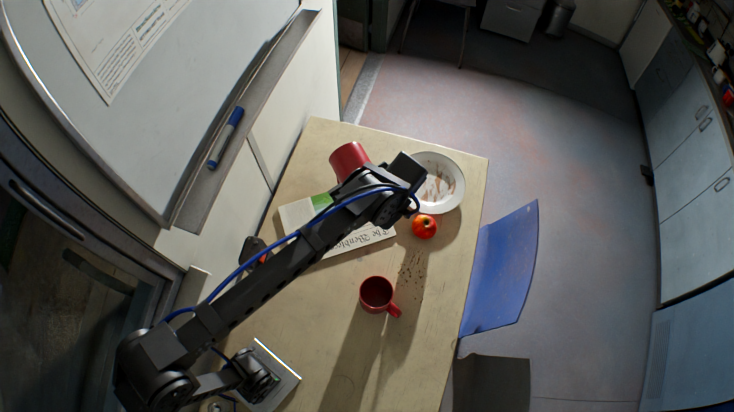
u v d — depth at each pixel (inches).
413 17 99.94
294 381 32.12
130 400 12.89
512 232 43.16
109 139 14.45
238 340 33.91
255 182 36.41
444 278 37.52
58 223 11.73
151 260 21.51
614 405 54.56
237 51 24.32
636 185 77.89
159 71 16.75
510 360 34.67
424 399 32.03
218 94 23.84
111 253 17.86
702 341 41.40
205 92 22.12
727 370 29.57
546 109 86.65
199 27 18.79
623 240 71.08
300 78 40.41
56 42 8.80
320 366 33.25
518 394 31.77
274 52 29.24
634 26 87.62
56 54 9.09
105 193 15.67
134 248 19.39
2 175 8.42
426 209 40.10
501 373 35.91
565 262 68.73
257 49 27.20
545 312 64.20
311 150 43.84
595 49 101.79
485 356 40.01
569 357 60.03
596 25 98.61
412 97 85.83
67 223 12.42
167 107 18.59
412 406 31.71
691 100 58.03
